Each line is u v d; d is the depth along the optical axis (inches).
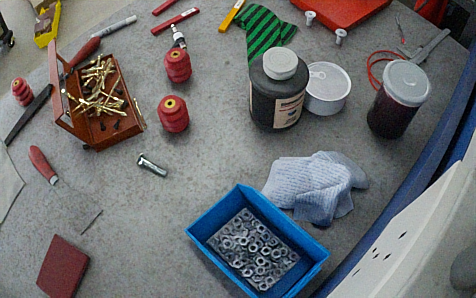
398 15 28.45
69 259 15.35
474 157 9.65
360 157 19.85
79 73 23.78
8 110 22.48
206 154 20.24
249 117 21.79
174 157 20.12
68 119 21.87
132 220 17.62
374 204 17.94
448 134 15.18
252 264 15.37
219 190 18.84
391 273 3.70
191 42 26.09
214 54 25.22
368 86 23.20
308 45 25.69
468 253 3.16
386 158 19.72
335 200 16.21
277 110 19.19
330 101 20.27
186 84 23.53
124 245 16.66
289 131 21.11
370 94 22.77
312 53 25.17
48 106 22.63
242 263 15.47
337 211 17.37
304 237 14.49
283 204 17.73
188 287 15.35
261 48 25.27
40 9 83.36
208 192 18.76
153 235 17.13
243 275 15.08
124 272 15.65
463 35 29.94
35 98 23.17
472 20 27.63
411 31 27.09
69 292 13.98
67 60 25.58
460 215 3.94
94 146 19.76
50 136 20.98
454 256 3.55
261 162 19.87
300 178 17.91
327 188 16.64
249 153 20.25
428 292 3.29
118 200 18.34
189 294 15.10
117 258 16.13
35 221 16.96
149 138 20.93
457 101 16.50
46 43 74.74
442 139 15.02
